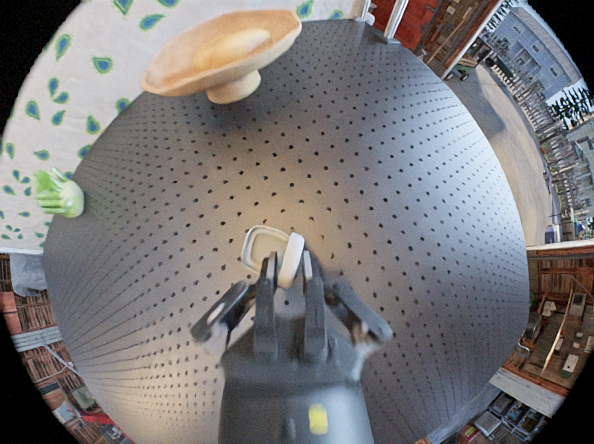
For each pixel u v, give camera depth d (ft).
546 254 2.294
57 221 0.658
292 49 0.867
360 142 0.769
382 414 0.585
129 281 0.656
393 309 0.678
